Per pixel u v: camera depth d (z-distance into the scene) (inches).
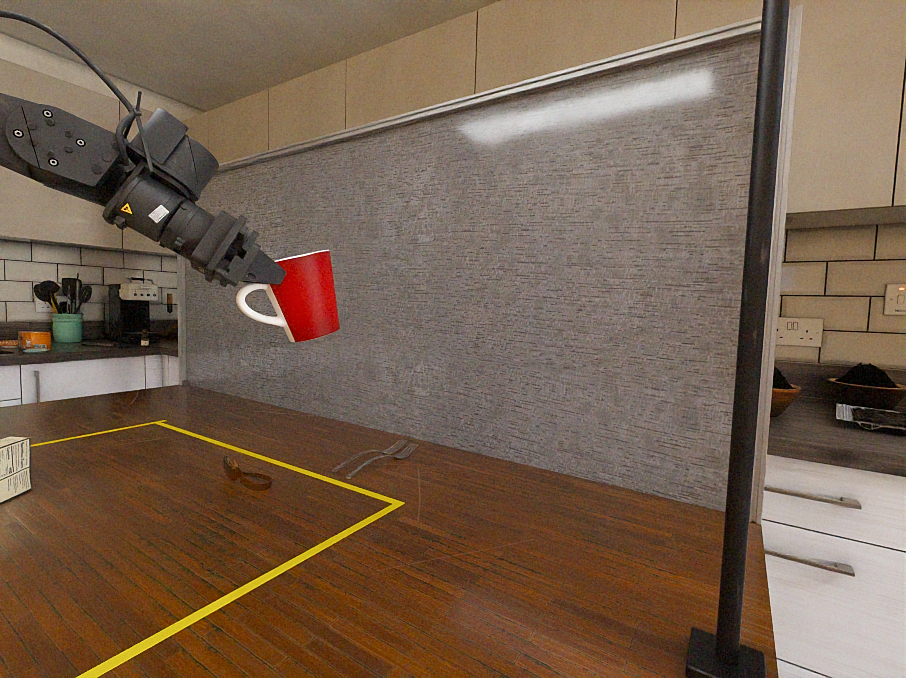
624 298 31.17
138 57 90.41
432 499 28.95
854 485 33.39
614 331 31.64
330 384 48.16
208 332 61.27
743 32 26.16
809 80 40.17
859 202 38.73
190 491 29.11
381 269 43.45
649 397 30.55
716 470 28.53
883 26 37.46
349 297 46.02
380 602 18.82
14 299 86.97
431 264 40.14
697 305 28.73
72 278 92.60
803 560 34.29
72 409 49.10
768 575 36.51
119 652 15.78
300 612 18.07
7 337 86.12
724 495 28.34
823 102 39.72
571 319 33.31
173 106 109.43
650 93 29.72
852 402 44.84
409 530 24.89
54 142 15.61
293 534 24.11
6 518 24.94
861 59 38.27
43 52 88.55
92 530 23.93
